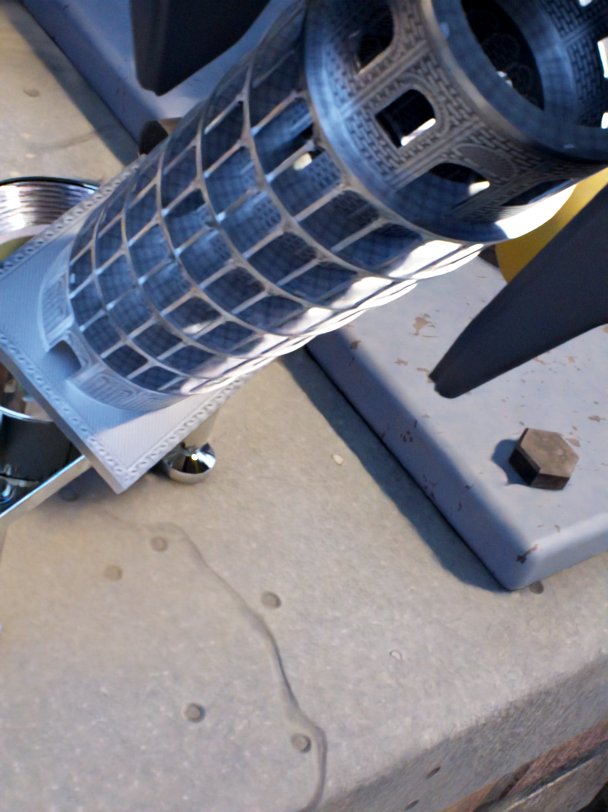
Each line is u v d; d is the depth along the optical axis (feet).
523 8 0.417
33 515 0.884
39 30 1.309
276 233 0.428
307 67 0.377
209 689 0.828
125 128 1.225
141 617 0.852
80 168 1.173
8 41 1.278
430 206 0.387
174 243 0.485
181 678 0.828
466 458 0.974
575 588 0.988
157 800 0.765
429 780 0.927
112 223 0.543
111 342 0.598
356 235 0.404
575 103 0.418
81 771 0.763
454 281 1.130
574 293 0.309
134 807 0.757
